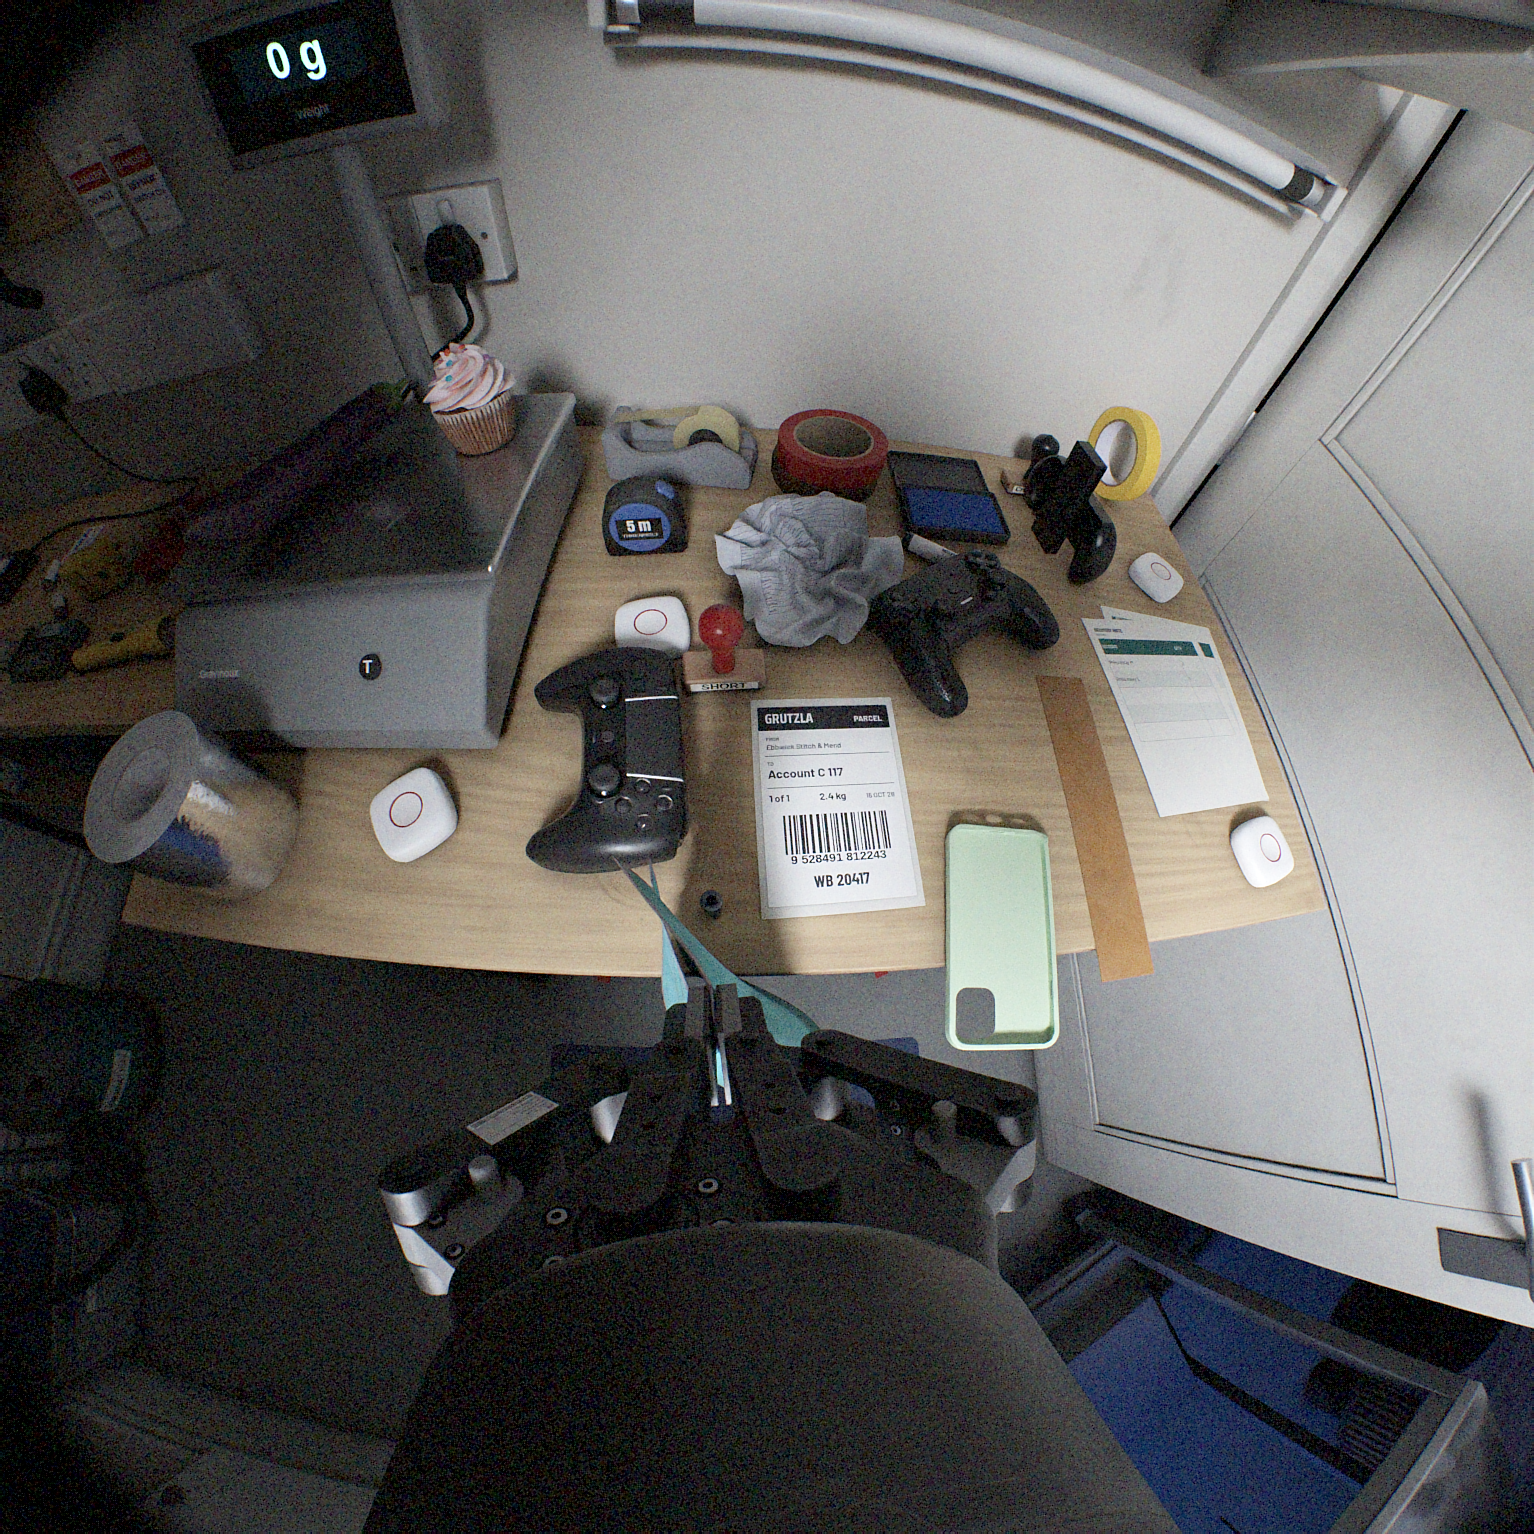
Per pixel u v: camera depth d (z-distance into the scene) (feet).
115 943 2.768
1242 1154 1.817
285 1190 2.434
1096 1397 1.915
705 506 1.647
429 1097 2.991
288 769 1.073
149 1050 2.357
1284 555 1.789
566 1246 0.197
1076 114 0.912
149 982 2.743
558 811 1.156
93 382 0.978
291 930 0.921
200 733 0.769
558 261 1.286
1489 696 1.061
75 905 2.468
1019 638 1.535
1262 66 0.657
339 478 1.085
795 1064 0.401
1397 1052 1.249
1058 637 1.482
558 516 1.427
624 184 1.120
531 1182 0.277
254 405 1.399
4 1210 1.266
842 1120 0.390
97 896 2.672
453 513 1.067
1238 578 2.044
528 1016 3.380
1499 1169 0.840
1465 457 1.051
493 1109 0.298
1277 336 1.465
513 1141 0.273
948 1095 0.322
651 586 1.471
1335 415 1.454
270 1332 1.934
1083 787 1.379
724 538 1.459
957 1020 3.815
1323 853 1.647
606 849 0.993
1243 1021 1.963
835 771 1.294
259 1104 2.642
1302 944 1.724
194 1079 2.562
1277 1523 1.929
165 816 0.681
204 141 0.640
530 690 1.276
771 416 1.911
